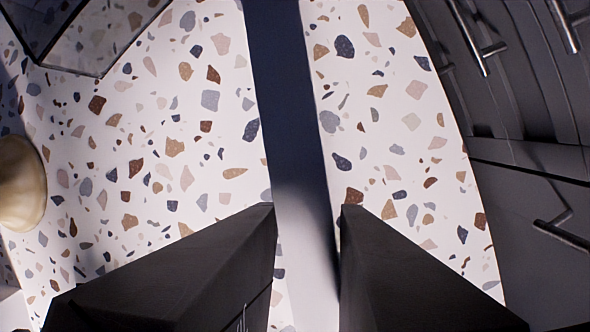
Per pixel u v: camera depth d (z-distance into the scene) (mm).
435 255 242
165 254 65
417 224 240
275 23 105
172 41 231
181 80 234
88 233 250
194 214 244
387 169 236
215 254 66
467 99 484
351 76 230
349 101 232
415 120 231
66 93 237
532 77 304
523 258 480
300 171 110
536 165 350
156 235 247
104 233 249
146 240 248
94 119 239
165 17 229
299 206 111
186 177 241
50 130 241
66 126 240
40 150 243
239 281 71
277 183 110
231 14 227
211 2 226
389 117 232
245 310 77
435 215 238
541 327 466
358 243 76
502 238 544
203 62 232
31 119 241
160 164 241
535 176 361
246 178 240
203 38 230
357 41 227
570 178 299
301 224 112
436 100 229
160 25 229
